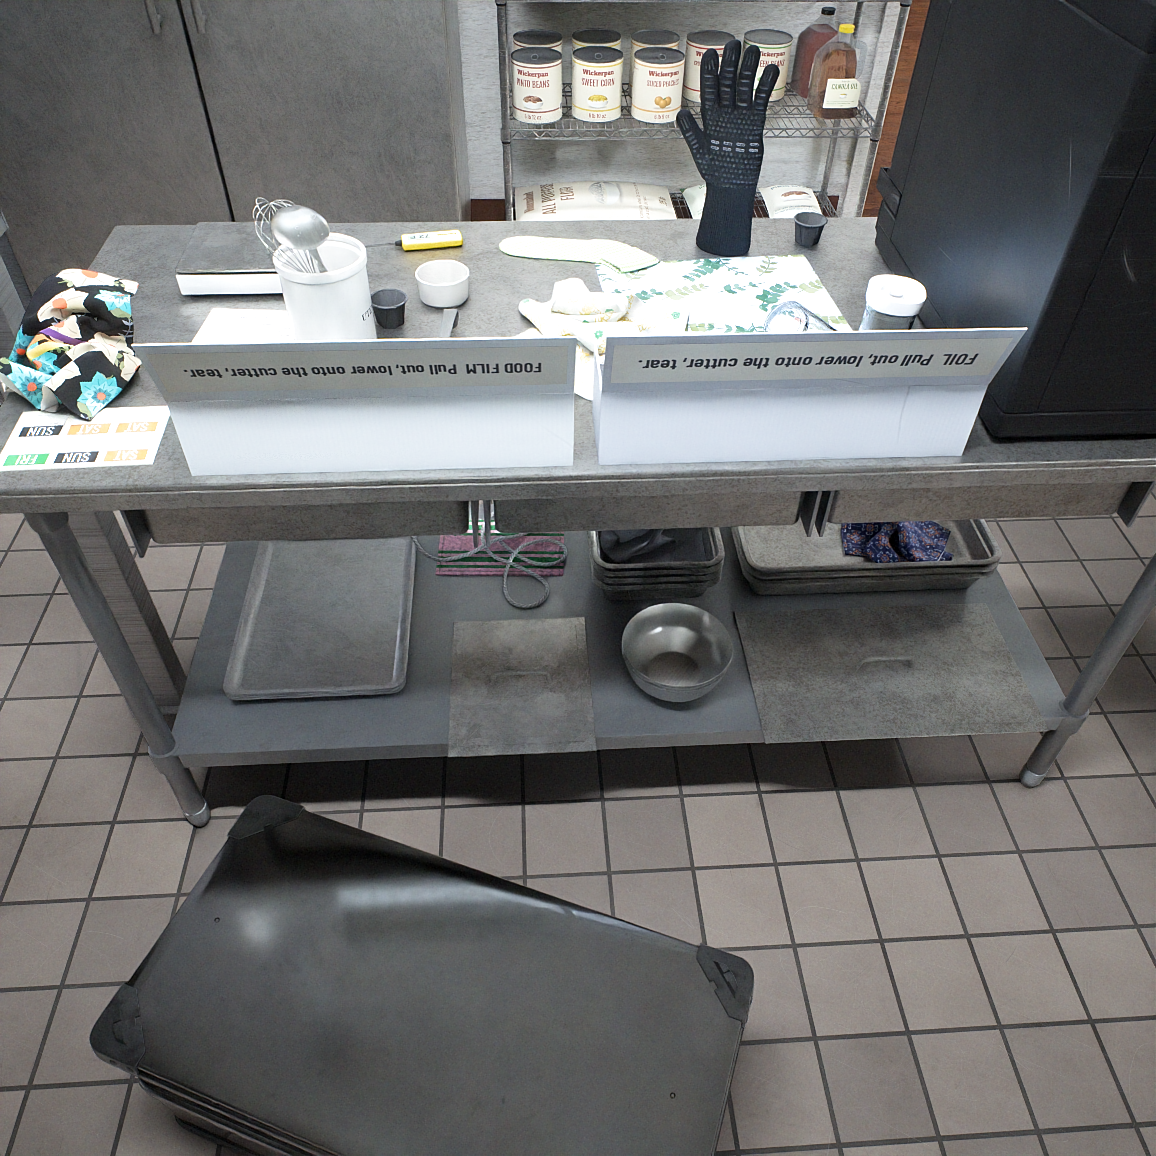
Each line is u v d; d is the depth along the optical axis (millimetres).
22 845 1817
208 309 1501
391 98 2561
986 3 1253
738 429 1212
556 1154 1157
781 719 1742
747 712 1759
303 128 2601
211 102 2540
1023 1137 1493
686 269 1619
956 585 1977
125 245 1649
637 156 3482
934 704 1772
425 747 1703
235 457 1193
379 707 1752
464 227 1722
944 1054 1579
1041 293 1145
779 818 1888
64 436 1260
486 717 1733
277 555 2009
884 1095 1533
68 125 2557
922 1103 1525
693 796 1920
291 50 2464
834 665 1835
